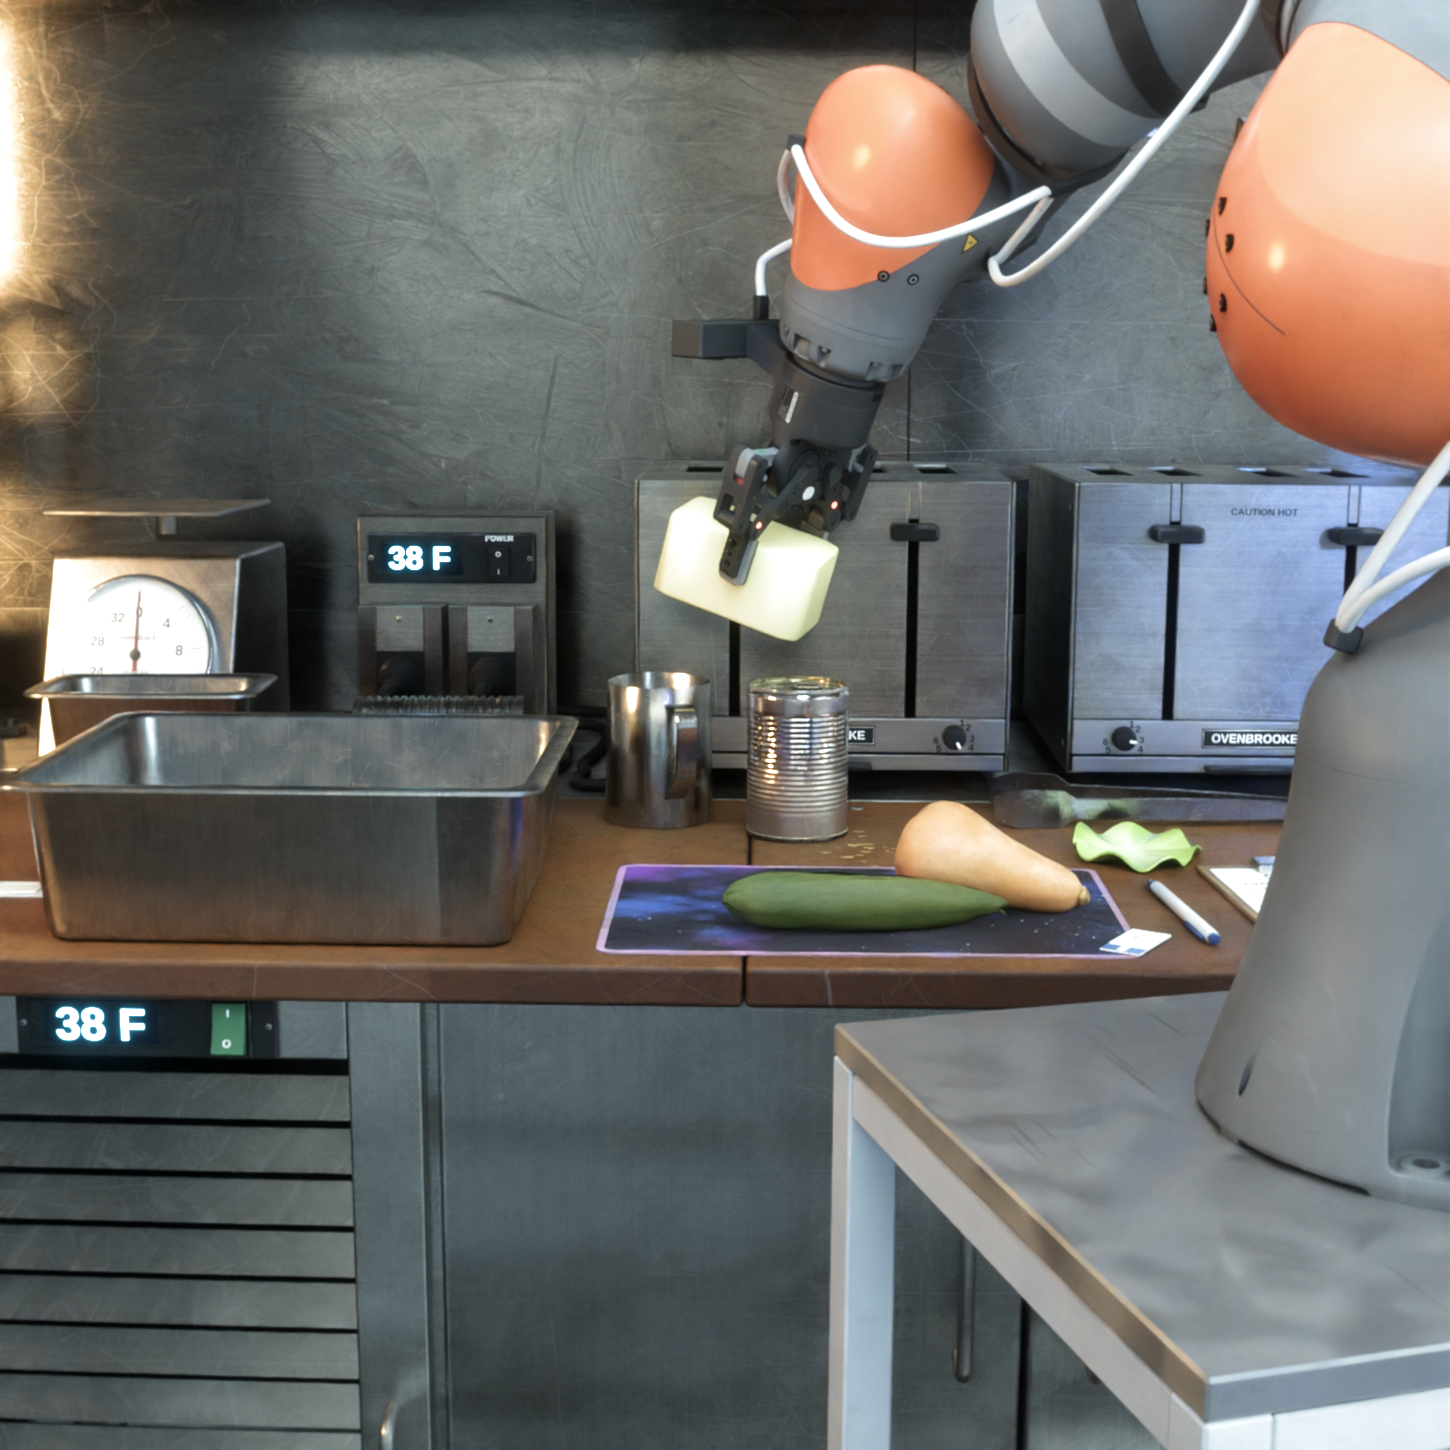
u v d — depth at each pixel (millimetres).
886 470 1831
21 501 2076
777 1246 1297
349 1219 1311
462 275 2029
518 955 1259
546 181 2012
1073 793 1648
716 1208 1294
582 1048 1278
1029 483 1968
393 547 1894
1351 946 854
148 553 1859
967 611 1694
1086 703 1704
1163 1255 778
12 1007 1290
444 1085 1285
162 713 1490
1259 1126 875
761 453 1498
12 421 2063
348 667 2089
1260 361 842
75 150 2018
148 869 1263
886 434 2044
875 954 1259
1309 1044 862
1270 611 1688
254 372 2049
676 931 1307
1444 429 823
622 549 2069
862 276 1423
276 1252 1321
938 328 2026
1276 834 1581
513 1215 1298
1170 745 1706
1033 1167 863
